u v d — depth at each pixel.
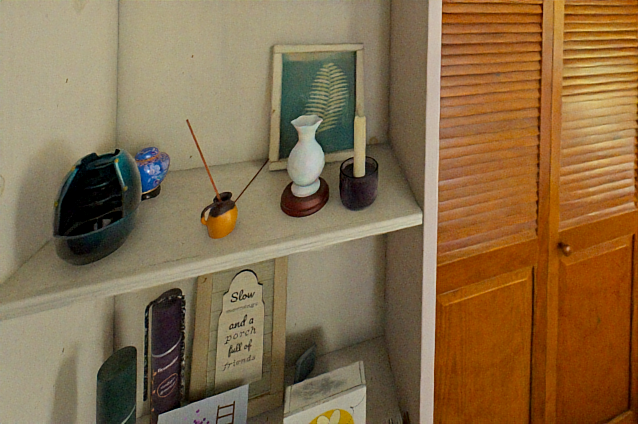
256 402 0.590
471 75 0.860
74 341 0.474
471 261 0.853
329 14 0.690
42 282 0.363
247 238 0.435
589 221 0.994
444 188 0.827
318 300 0.690
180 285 0.605
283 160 0.606
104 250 0.388
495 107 0.879
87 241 0.375
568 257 0.973
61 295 0.351
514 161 0.904
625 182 1.052
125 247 0.415
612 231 1.024
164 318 0.526
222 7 0.622
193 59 0.607
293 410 0.500
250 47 0.639
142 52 0.581
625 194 1.045
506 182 0.896
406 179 0.586
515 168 0.909
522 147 0.918
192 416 0.534
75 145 0.468
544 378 0.939
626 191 1.052
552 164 0.939
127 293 0.578
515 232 0.902
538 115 0.923
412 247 0.543
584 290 0.989
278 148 0.606
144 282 0.376
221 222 0.429
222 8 0.622
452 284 0.835
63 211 0.398
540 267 0.929
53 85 0.427
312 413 0.504
